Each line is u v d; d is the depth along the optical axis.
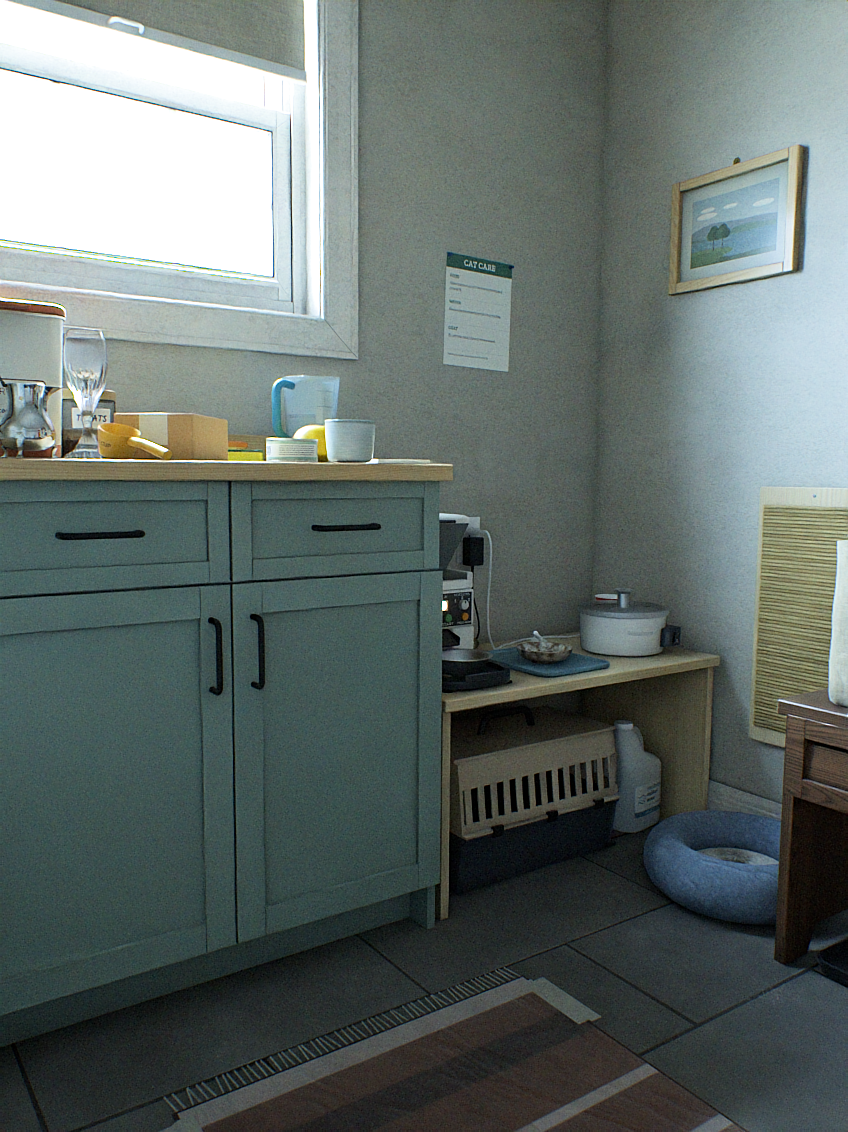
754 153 2.047
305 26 1.973
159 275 1.862
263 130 1.963
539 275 2.329
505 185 2.243
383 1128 1.212
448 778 1.765
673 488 2.287
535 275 2.322
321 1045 1.390
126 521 1.346
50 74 1.715
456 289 2.187
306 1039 1.412
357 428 1.538
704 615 2.230
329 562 1.535
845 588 1.521
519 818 1.944
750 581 2.117
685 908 1.848
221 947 1.489
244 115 1.930
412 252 2.111
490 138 2.204
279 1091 1.282
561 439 2.423
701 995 1.539
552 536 2.438
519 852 1.966
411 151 2.085
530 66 2.251
